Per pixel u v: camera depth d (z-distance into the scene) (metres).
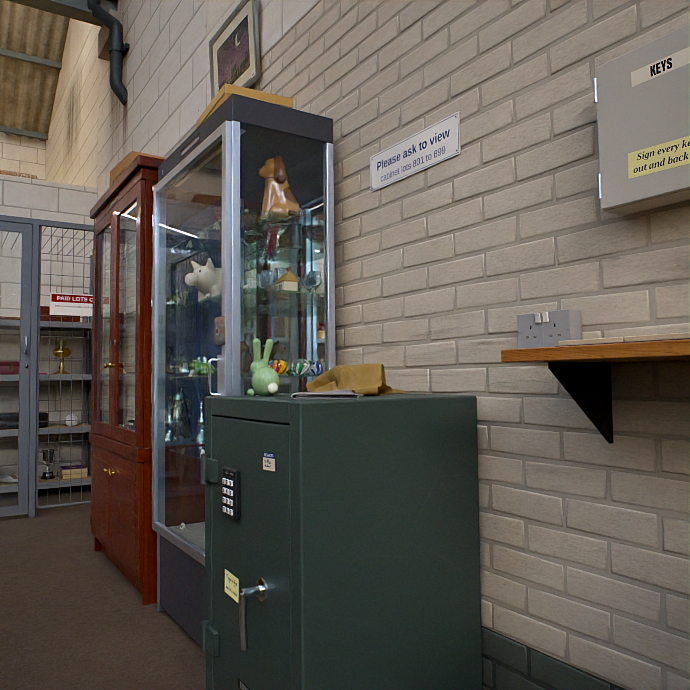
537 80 1.470
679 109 1.101
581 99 1.364
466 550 1.522
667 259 1.195
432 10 1.798
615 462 1.279
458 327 1.679
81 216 5.644
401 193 1.902
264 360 1.719
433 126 1.774
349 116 2.153
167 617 2.431
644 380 1.228
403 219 1.890
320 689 1.275
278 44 2.636
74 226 4.473
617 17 1.292
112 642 2.199
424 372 1.792
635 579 1.236
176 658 2.070
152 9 4.317
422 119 1.825
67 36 7.514
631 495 1.248
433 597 1.456
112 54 4.821
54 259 5.497
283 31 2.594
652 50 1.145
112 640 2.216
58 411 5.452
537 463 1.449
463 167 1.675
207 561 1.705
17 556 3.286
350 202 2.138
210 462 1.667
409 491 1.432
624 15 1.278
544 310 1.440
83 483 5.114
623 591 1.257
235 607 1.544
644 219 1.237
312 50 2.386
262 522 1.425
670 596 1.175
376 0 2.034
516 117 1.523
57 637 2.242
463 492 1.527
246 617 1.387
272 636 1.372
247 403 1.502
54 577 2.932
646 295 1.231
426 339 1.792
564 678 1.369
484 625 1.578
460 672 1.491
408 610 1.413
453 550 1.498
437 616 1.460
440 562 1.473
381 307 1.977
